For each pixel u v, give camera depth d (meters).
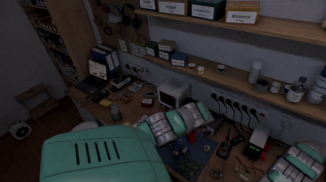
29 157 2.135
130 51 1.726
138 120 1.461
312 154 0.524
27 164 2.061
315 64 0.816
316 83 0.765
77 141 0.296
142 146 0.360
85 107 1.645
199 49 1.207
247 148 1.077
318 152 0.542
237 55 1.051
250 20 0.748
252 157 1.093
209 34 1.093
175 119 0.533
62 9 1.666
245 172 1.044
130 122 1.451
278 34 0.676
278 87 0.856
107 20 1.681
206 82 1.338
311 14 0.725
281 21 0.764
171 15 0.964
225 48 1.076
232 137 1.251
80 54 1.981
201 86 1.397
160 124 0.503
